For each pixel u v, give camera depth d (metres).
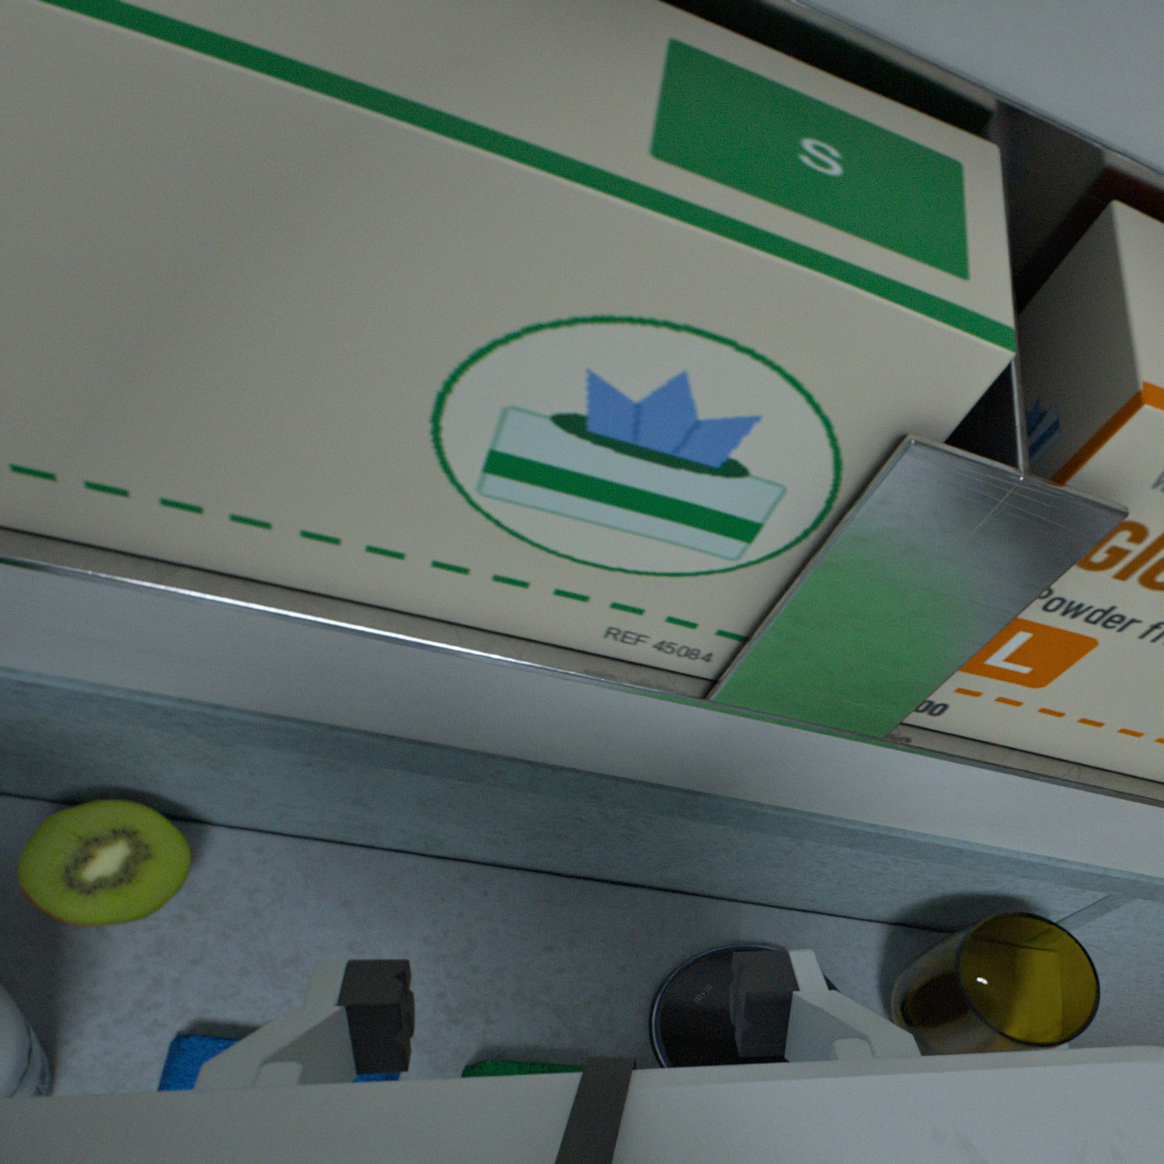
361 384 0.192
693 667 0.277
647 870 0.572
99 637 0.374
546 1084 0.174
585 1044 0.543
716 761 0.468
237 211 0.160
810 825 0.519
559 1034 0.540
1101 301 0.220
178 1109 0.159
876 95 0.202
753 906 0.611
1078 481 0.219
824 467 0.215
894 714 0.288
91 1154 0.150
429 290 0.175
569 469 0.213
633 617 0.259
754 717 0.287
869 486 0.212
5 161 0.150
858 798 0.502
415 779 0.476
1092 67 0.209
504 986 0.537
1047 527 0.222
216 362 0.186
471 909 0.543
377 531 0.228
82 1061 0.450
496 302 0.178
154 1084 0.458
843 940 0.627
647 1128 0.169
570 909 0.565
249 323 0.179
